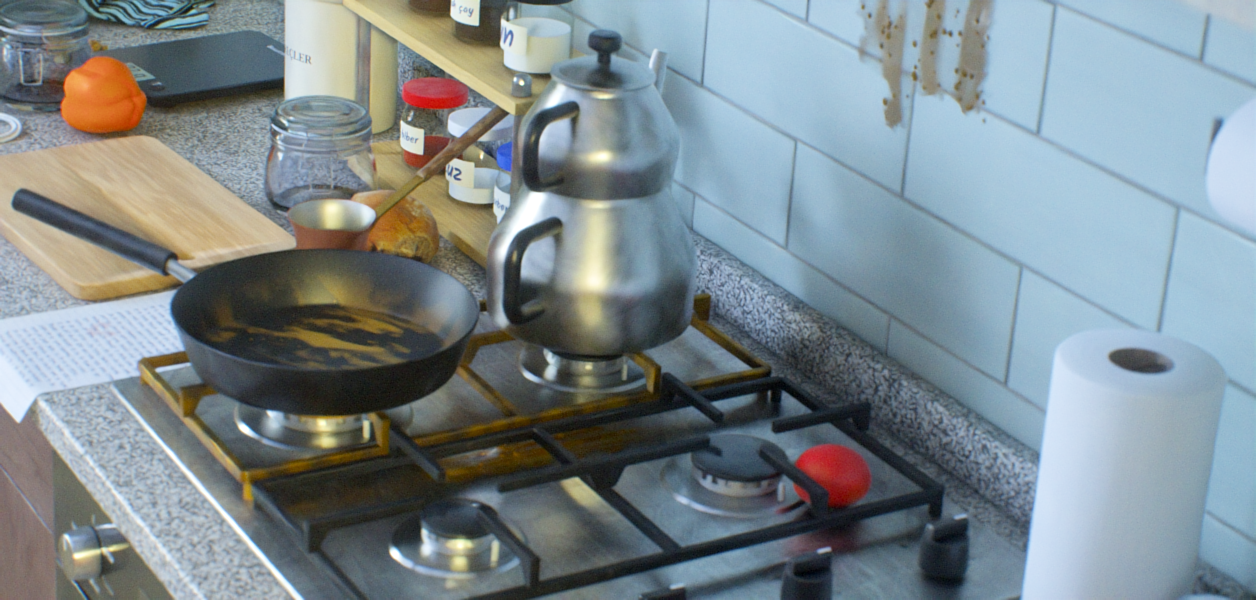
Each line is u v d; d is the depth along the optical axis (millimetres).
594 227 1975
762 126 2151
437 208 2378
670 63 2268
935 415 1956
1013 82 1848
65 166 2423
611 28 2352
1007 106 1858
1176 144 1707
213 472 1868
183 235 2276
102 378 2022
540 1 2214
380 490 1857
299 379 1834
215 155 2523
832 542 1823
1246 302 1671
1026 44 1828
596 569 1720
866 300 2056
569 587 1708
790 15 2092
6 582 2291
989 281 1907
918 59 1936
